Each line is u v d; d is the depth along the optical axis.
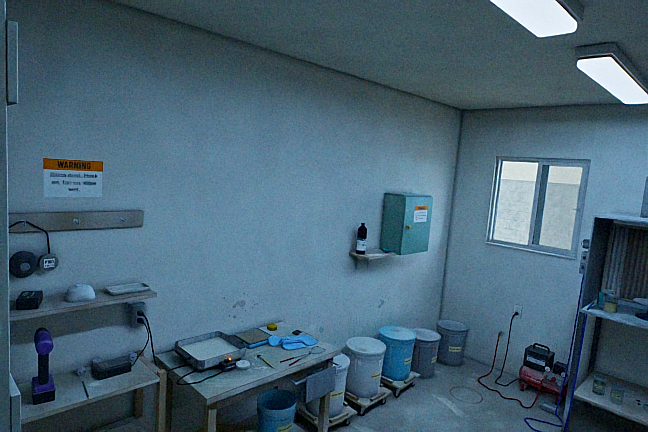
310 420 2.915
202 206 2.410
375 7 1.778
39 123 1.814
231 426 2.517
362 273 3.530
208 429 1.998
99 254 2.055
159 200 2.229
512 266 4.029
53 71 1.824
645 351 3.331
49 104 1.830
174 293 2.360
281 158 2.764
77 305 1.835
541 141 3.816
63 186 1.908
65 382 1.925
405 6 1.743
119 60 2.002
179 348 2.257
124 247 2.134
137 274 2.199
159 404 2.045
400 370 3.528
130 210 2.131
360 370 3.210
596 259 3.193
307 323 3.145
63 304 1.834
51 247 1.908
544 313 3.843
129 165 2.098
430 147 4.003
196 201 2.379
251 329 2.712
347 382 3.309
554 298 3.781
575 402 3.637
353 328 3.544
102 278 2.080
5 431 0.700
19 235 1.817
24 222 1.758
